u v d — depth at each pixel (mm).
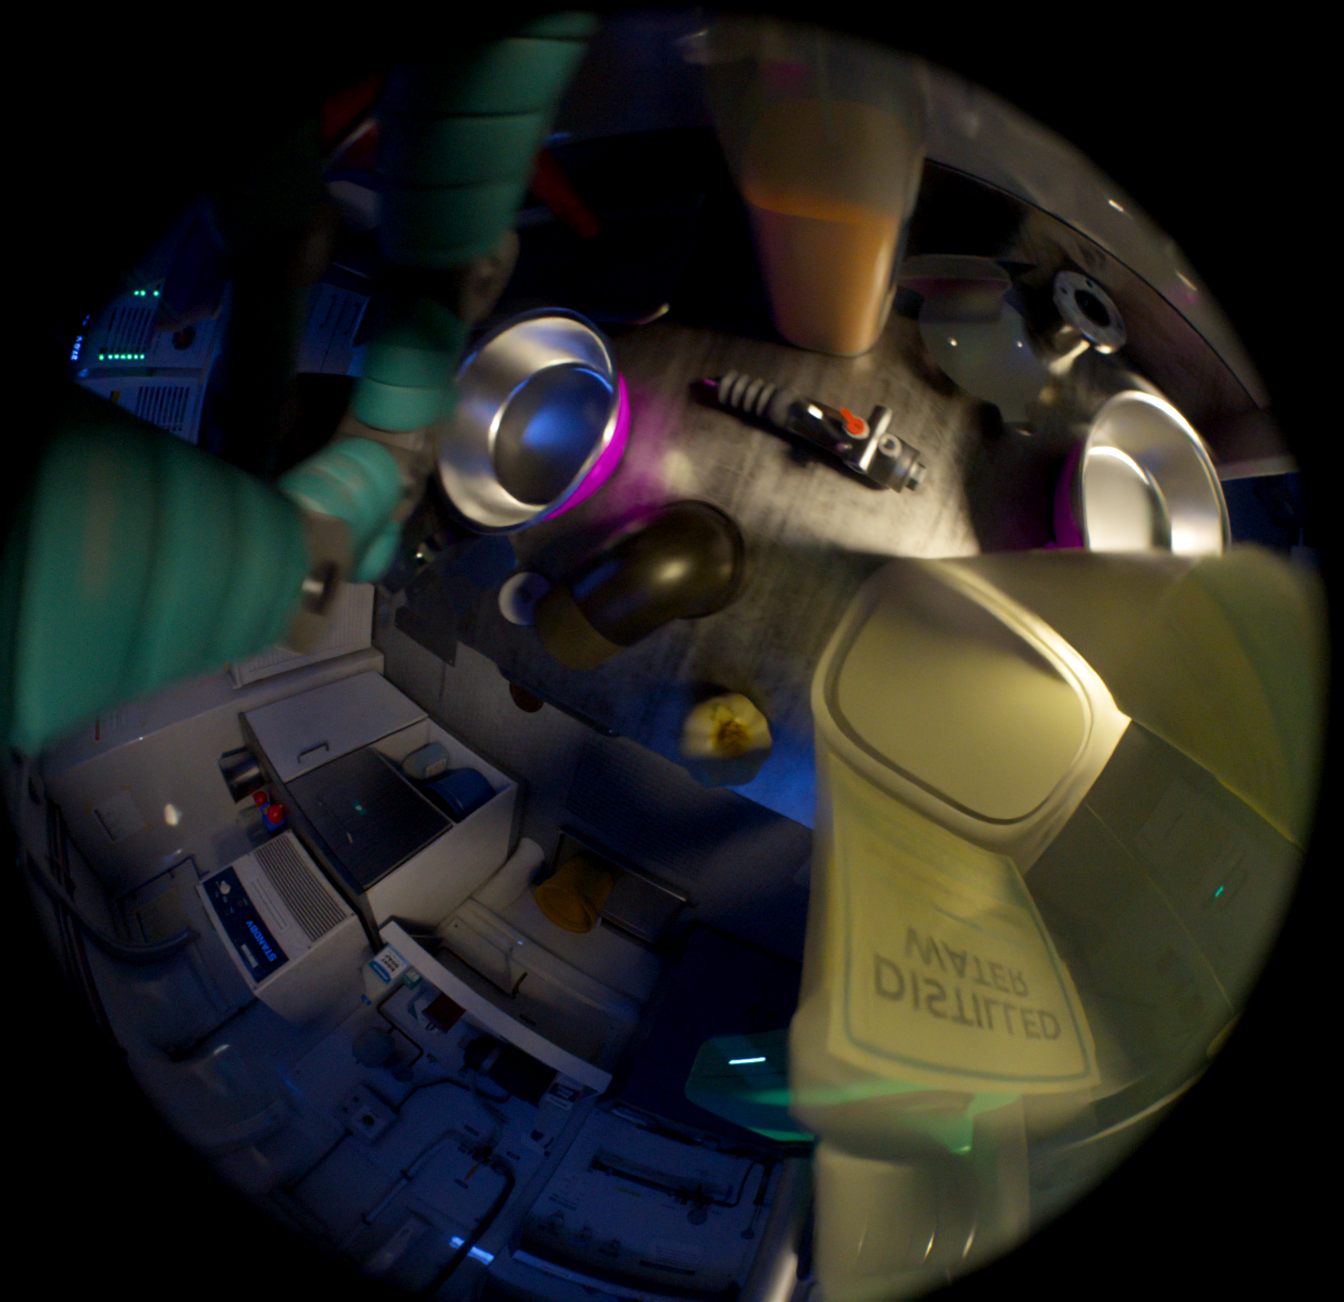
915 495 151
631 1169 610
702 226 120
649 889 1540
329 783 1066
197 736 850
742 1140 621
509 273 177
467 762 1610
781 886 1325
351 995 835
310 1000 635
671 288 140
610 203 132
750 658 203
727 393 156
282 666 1270
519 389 197
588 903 1381
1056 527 117
